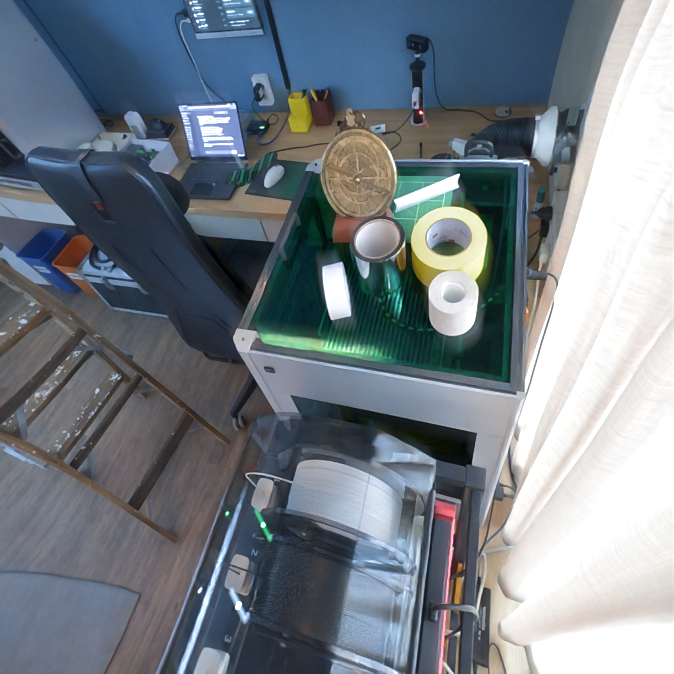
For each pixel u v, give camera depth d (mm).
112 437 2145
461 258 663
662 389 292
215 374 2240
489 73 1641
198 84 2040
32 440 2227
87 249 2761
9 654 1722
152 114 2254
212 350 1665
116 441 2127
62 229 2699
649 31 438
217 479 1916
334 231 793
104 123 2162
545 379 746
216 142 1812
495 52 1584
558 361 690
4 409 1283
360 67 1763
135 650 1616
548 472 609
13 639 1743
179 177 1871
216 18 1768
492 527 1066
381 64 1730
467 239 711
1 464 2182
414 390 637
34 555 1896
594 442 391
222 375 2228
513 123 956
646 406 310
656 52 387
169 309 1512
